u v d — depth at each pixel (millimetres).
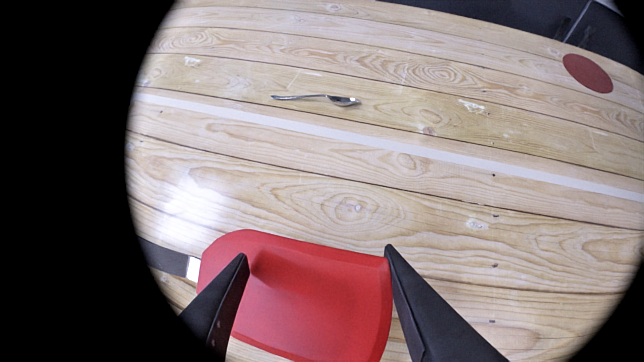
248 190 225
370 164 253
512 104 323
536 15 614
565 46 432
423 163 260
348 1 433
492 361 79
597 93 364
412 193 240
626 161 292
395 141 272
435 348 85
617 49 620
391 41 373
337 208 225
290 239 146
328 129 272
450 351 84
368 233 216
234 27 366
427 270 203
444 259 209
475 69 355
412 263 205
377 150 263
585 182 266
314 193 231
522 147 285
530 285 202
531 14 615
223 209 213
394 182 245
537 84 354
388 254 146
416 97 312
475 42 396
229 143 250
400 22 406
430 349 86
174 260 140
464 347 85
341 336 126
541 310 191
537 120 312
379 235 216
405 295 115
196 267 142
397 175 249
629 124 334
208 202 214
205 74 303
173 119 260
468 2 628
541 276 207
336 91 304
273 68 318
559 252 220
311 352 124
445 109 305
